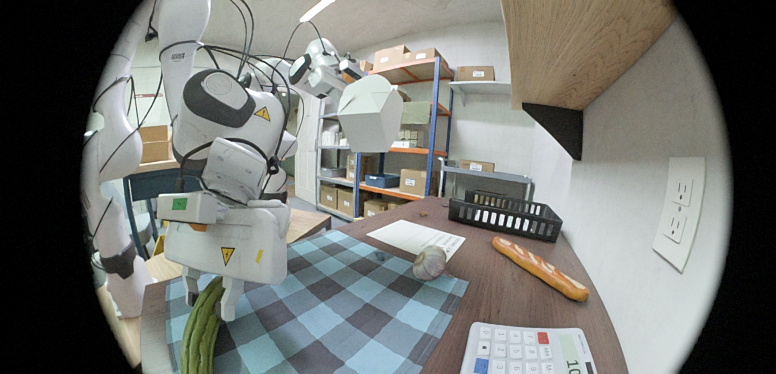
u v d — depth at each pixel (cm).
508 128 165.2
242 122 16.9
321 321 16.4
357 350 13.7
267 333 12.4
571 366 7.8
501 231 48.3
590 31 10.9
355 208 223.8
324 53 40.3
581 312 15.8
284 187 68.2
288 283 21.2
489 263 32.0
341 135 261.3
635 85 11.6
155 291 7.0
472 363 11.7
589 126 33.6
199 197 9.2
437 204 74.4
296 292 20.0
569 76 24.5
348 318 17.7
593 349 9.2
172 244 10.2
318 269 26.0
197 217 8.8
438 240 41.2
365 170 238.0
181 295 10.0
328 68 38.1
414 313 19.7
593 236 27.2
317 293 20.7
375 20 172.6
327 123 305.3
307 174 300.2
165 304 6.9
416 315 19.4
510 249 33.4
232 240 13.0
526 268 28.4
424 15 159.4
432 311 20.2
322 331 15.1
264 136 20.4
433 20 167.5
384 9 151.0
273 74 50.4
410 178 185.6
